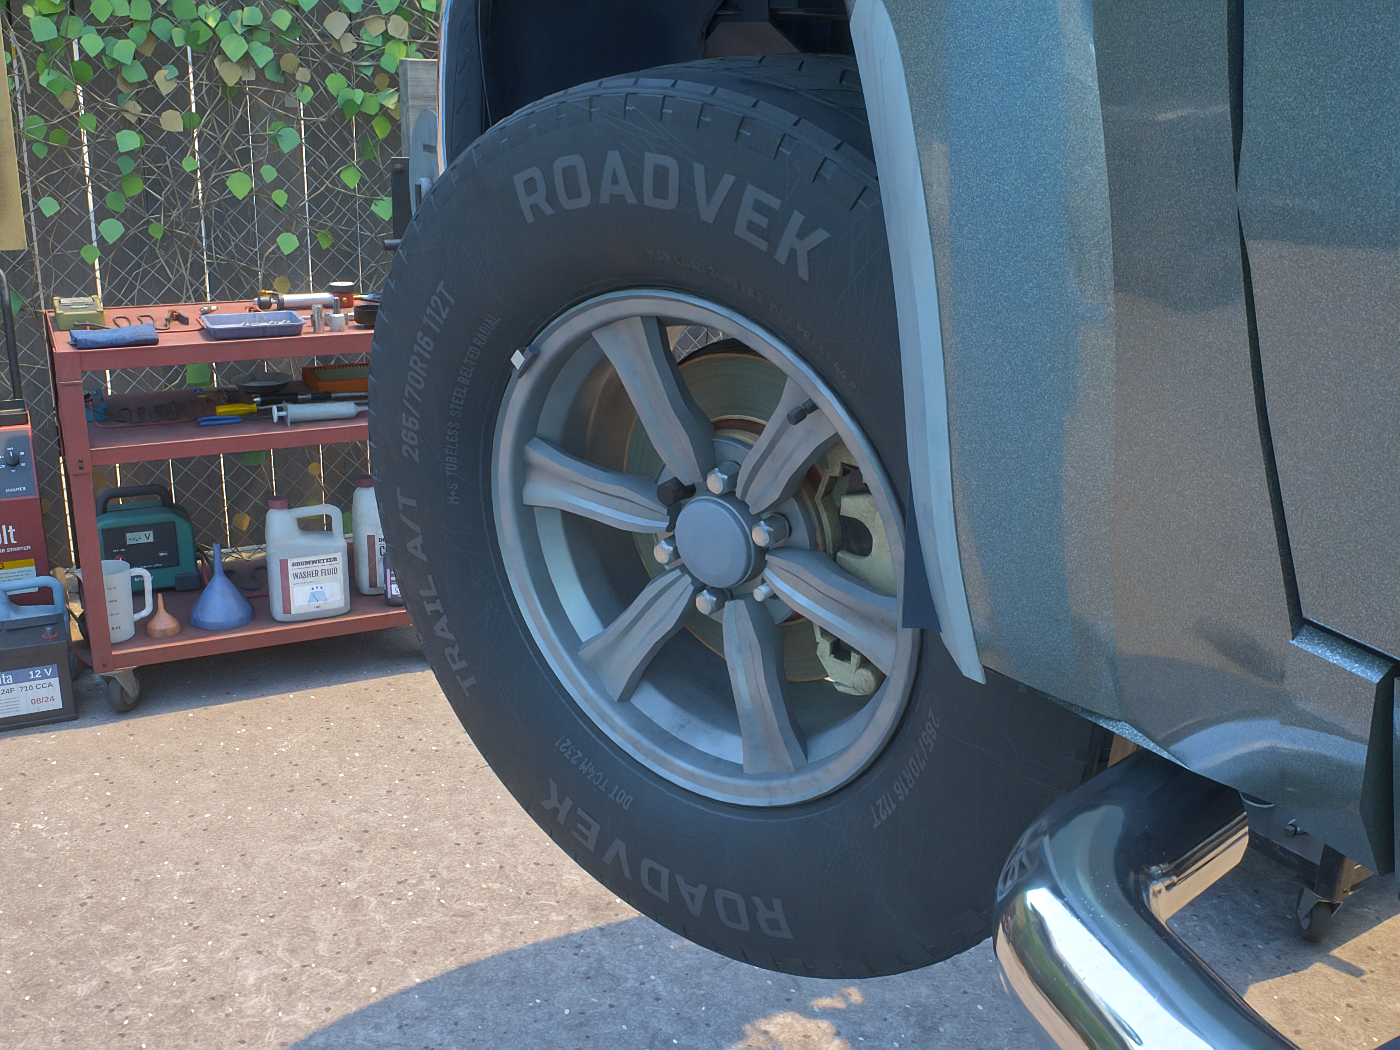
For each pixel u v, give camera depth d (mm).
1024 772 936
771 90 936
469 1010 2265
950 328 657
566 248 1053
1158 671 642
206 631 3245
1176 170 549
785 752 1142
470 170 1090
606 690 1259
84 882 2564
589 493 1206
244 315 3183
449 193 1114
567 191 1025
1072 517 646
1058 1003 559
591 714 1256
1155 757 703
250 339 3060
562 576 1276
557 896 2578
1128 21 555
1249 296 533
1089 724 898
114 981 2300
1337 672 537
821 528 1118
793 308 937
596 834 1262
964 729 957
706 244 964
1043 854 627
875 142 684
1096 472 630
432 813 2839
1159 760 700
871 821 1052
